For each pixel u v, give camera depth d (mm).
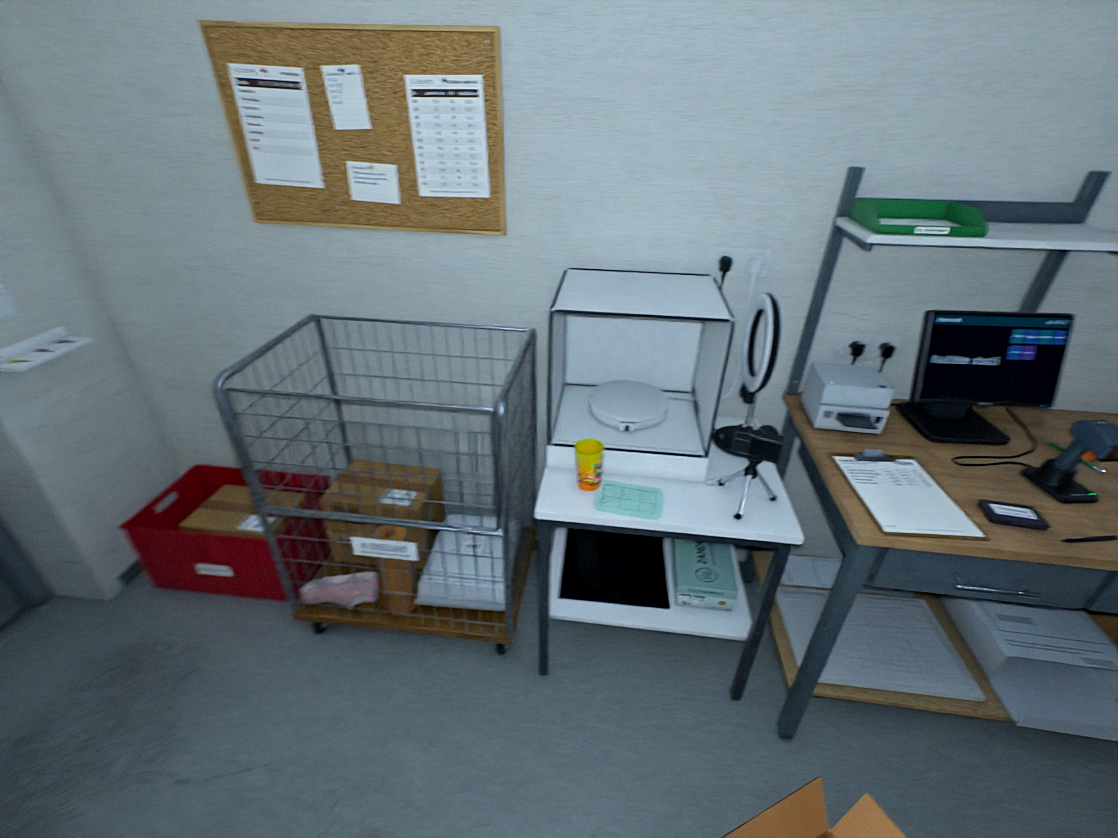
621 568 1835
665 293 1444
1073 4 1214
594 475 1436
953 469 1399
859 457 1426
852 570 1258
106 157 1648
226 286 1821
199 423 2149
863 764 1579
